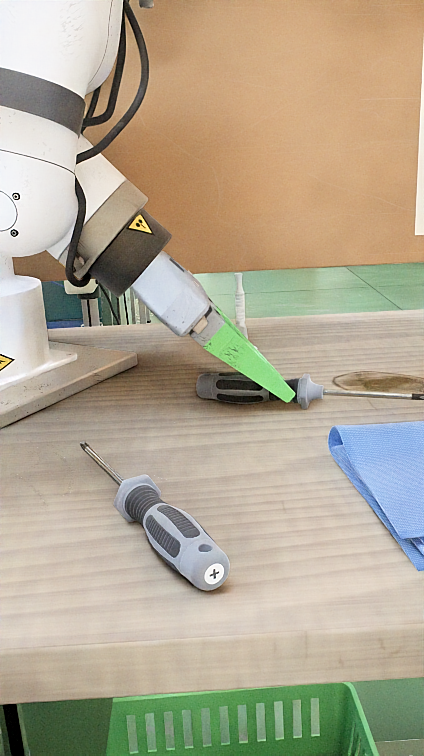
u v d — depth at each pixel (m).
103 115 0.465
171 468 0.453
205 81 0.725
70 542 0.373
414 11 0.712
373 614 0.306
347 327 0.771
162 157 0.747
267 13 0.707
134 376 0.639
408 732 1.262
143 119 0.734
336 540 0.363
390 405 0.542
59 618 0.313
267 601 0.318
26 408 0.549
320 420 0.519
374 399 0.556
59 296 2.165
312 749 1.013
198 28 0.709
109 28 0.429
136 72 0.720
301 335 0.748
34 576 0.344
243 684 0.305
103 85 0.722
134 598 0.324
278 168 0.755
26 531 0.386
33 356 0.603
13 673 0.298
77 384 0.597
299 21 0.711
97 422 0.535
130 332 0.792
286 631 0.299
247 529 0.377
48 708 0.438
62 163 0.419
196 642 0.297
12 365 0.586
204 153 0.747
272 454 0.467
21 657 0.296
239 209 0.767
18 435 0.517
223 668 0.302
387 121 0.744
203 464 0.457
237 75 0.724
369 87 0.733
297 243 0.781
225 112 0.735
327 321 0.801
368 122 0.744
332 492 0.413
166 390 0.598
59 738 0.464
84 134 0.736
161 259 0.477
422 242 0.786
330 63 0.724
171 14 0.704
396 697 1.342
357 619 0.303
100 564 0.352
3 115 0.399
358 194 0.767
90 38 0.402
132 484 0.383
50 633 0.303
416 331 0.743
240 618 0.307
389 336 0.729
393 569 0.337
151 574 0.342
